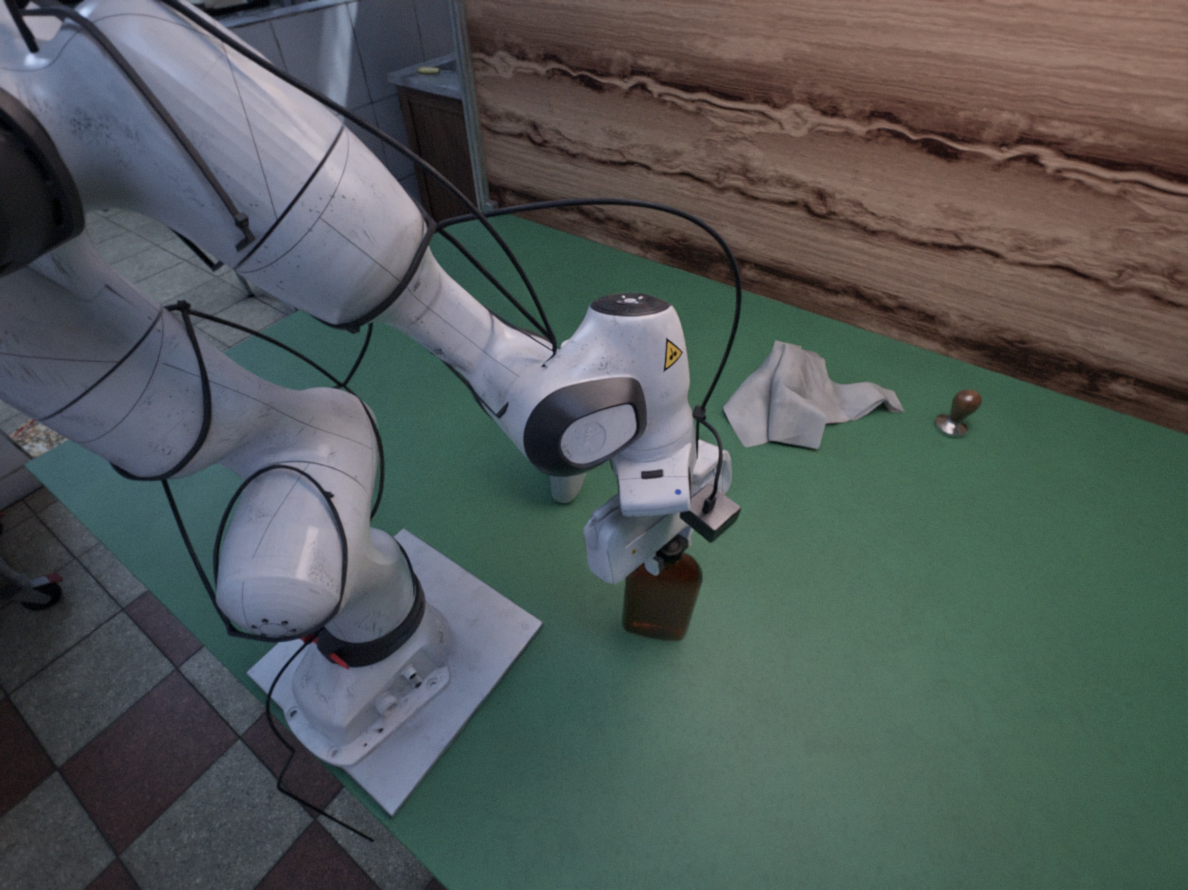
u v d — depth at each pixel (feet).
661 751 2.281
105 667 5.023
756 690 2.436
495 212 1.171
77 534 5.995
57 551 5.855
